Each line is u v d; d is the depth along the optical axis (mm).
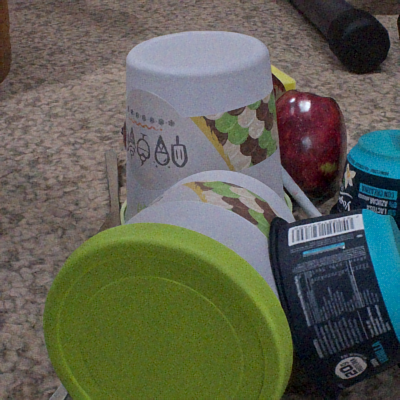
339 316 367
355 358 373
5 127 759
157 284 352
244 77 483
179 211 387
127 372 375
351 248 375
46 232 584
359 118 759
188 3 1145
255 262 367
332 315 367
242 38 531
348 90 825
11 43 1001
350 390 427
